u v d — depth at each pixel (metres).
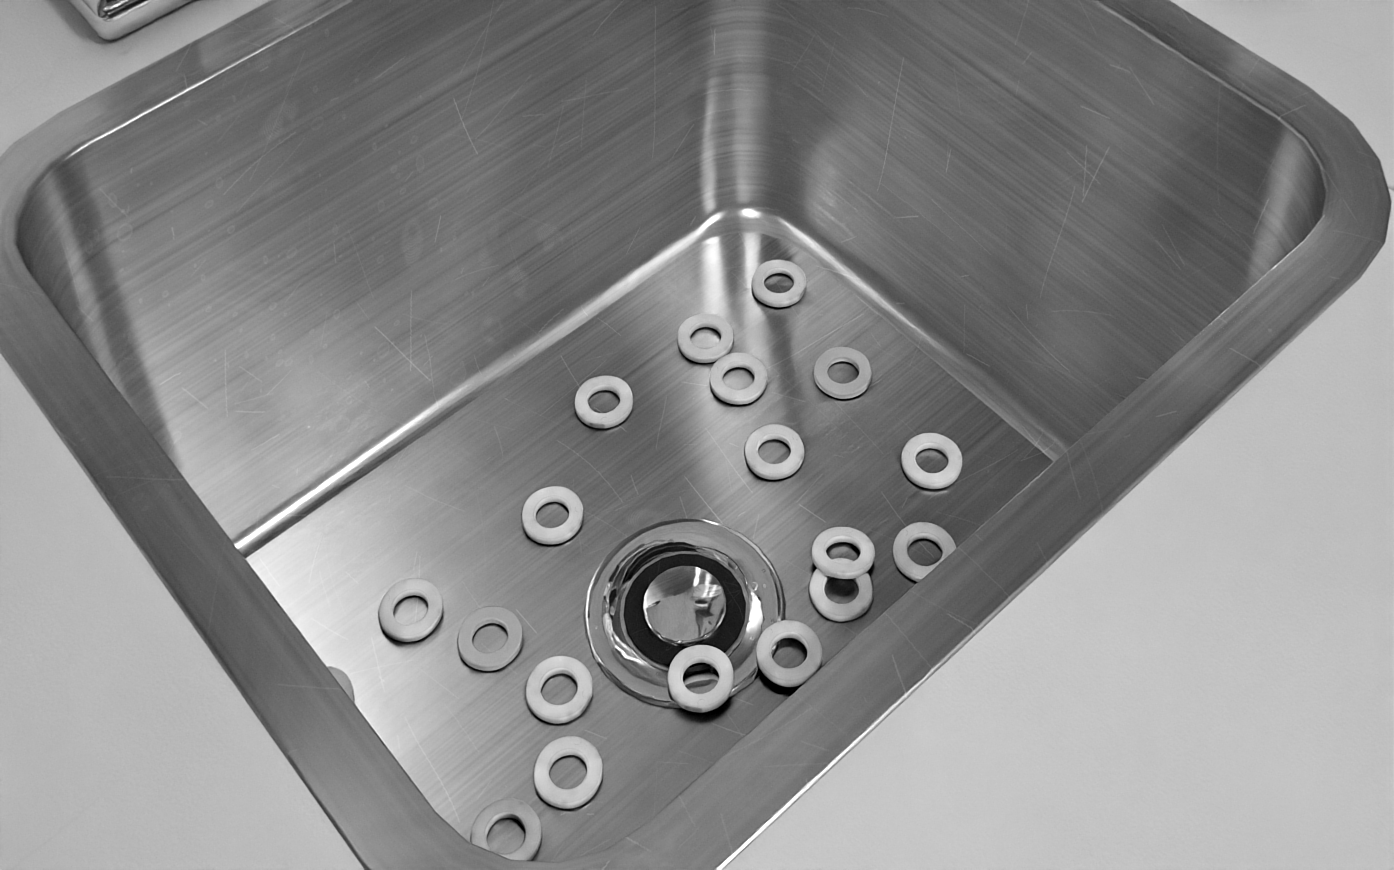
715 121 0.793
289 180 0.658
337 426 0.711
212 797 0.436
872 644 0.460
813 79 0.771
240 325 0.665
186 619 0.472
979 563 0.476
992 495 0.706
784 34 0.773
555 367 0.757
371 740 0.445
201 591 0.476
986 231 0.717
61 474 0.506
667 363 0.757
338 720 0.449
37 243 0.588
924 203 0.740
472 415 0.740
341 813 0.431
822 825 0.428
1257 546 0.480
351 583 0.685
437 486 0.716
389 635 0.667
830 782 0.436
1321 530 0.483
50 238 0.596
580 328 0.772
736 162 0.804
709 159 0.800
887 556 0.688
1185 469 0.498
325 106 0.658
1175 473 0.497
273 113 0.644
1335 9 0.635
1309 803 0.429
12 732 0.450
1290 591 0.470
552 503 0.709
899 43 0.723
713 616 0.667
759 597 0.675
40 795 0.438
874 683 0.452
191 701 0.455
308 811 0.433
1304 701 0.448
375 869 0.421
